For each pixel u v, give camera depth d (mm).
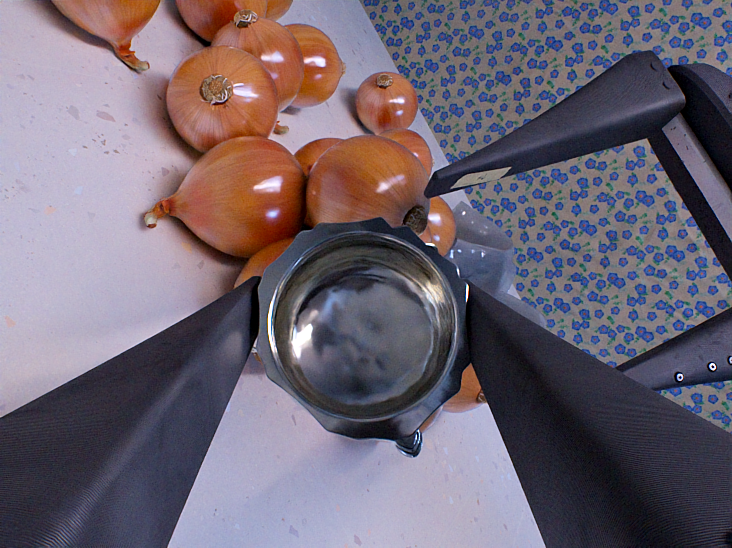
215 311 126
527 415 93
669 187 725
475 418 532
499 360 113
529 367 98
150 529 73
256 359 299
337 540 312
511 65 811
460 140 868
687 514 55
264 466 296
